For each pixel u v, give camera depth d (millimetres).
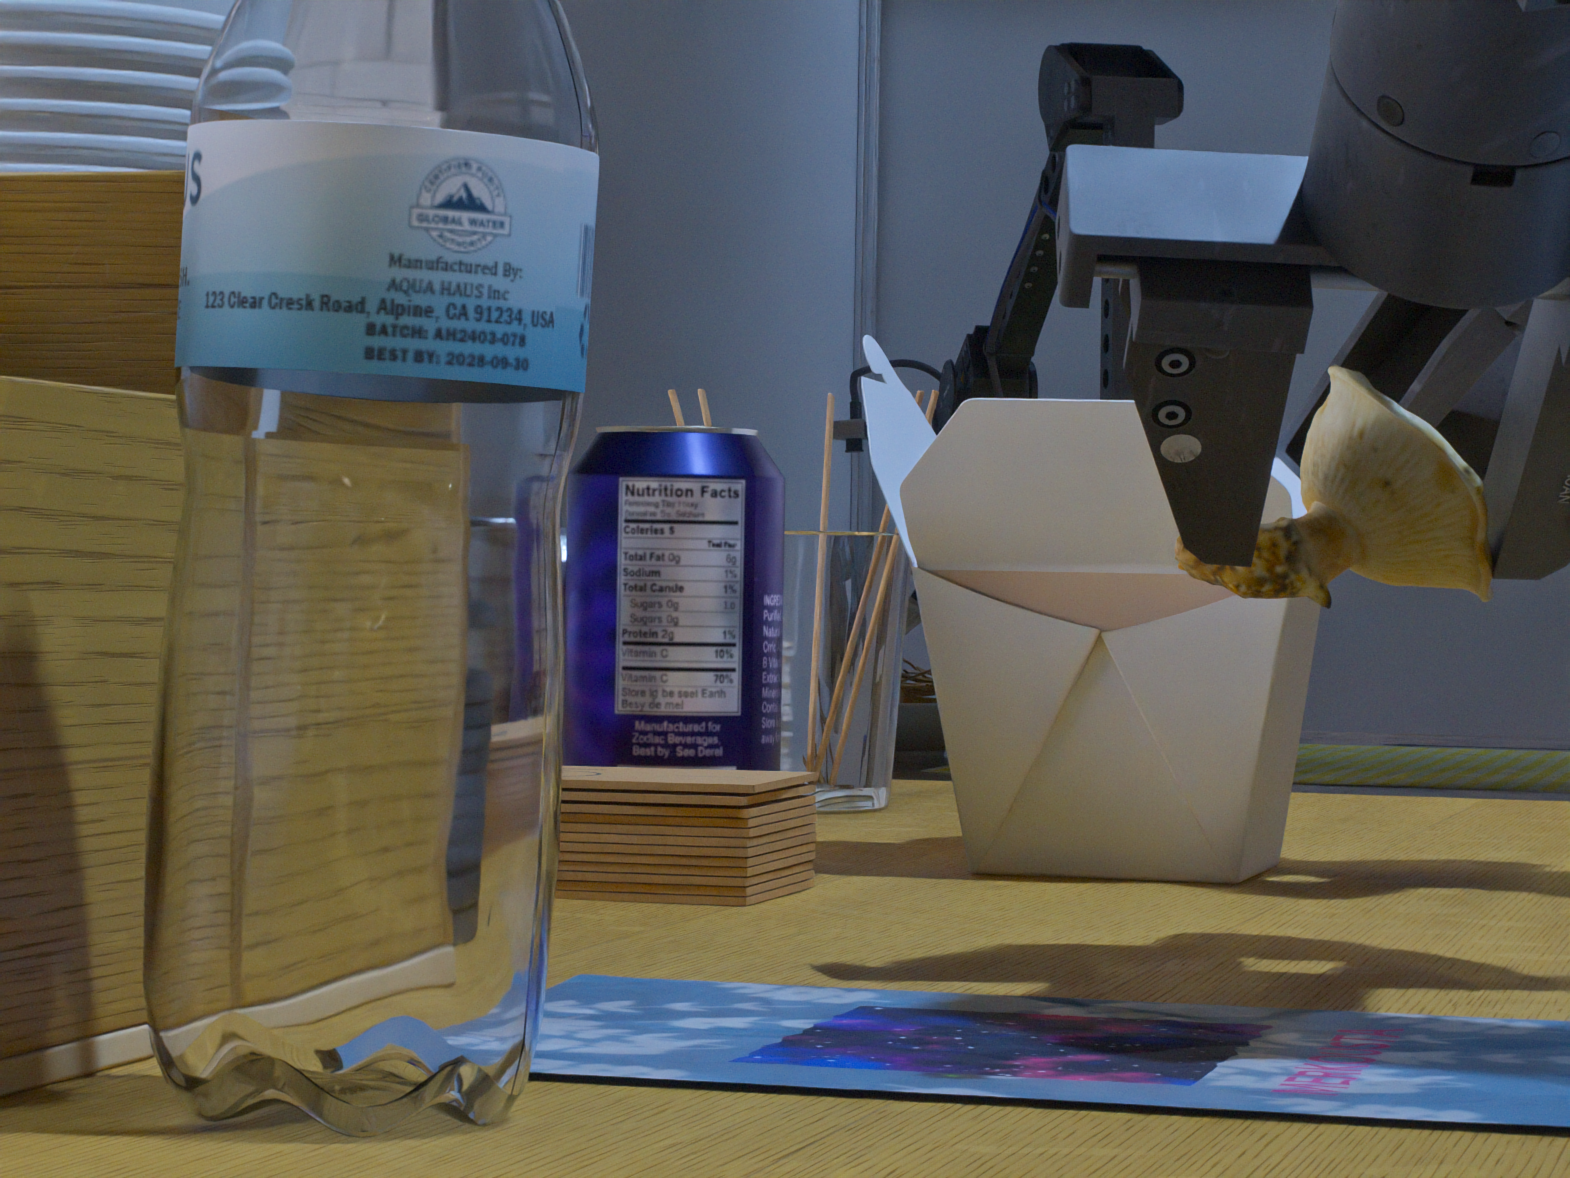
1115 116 2989
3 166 705
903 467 1091
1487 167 730
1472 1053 674
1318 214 760
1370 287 778
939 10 4251
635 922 908
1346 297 4136
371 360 550
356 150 549
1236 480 813
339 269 550
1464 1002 767
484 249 554
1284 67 4153
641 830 961
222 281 558
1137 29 4194
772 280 3934
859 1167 541
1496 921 951
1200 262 773
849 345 4241
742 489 1047
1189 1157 556
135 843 637
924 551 1059
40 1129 563
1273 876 1082
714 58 3720
